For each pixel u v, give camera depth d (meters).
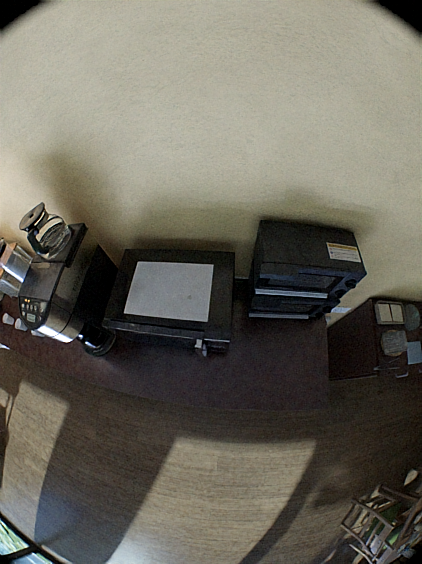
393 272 0.769
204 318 0.641
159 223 0.722
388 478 0.968
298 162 0.434
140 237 0.807
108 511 1.095
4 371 1.752
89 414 1.587
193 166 0.494
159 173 0.520
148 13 0.107
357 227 0.588
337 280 0.588
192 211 0.655
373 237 0.608
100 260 0.744
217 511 1.144
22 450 1.296
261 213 0.627
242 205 0.608
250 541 0.924
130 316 0.659
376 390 1.480
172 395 0.779
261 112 0.332
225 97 0.310
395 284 0.861
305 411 1.514
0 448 1.224
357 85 0.195
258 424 1.511
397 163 0.322
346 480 1.116
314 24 0.097
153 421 1.568
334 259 0.553
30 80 0.166
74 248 0.581
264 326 0.881
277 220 0.644
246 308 0.922
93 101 0.296
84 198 0.605
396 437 1.189
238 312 0.917
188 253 0.751
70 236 0.593
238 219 0.667
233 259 0.728
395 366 0.836
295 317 0.861
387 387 1.467
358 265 0.540
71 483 1.209
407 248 0.595
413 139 0.233
